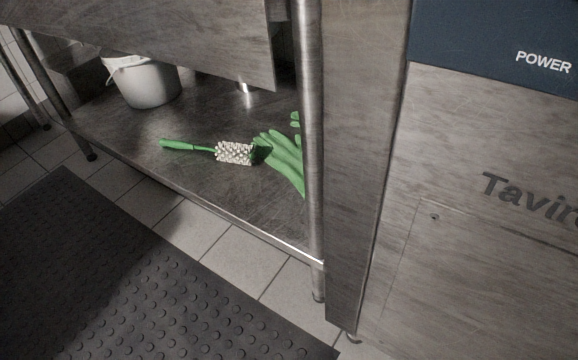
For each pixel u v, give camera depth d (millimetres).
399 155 235
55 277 811
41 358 647
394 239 301
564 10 123
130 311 731
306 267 794
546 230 200
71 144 1274
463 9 149
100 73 1212
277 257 821
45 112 1413
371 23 185
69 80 1119
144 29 395
